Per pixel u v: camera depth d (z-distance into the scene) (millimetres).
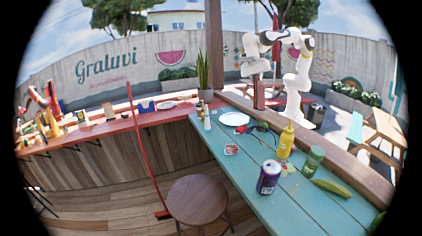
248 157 583
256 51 730
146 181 1558
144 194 1372
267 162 385
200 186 693
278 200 372
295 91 952
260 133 751
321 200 324
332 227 220
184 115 1047
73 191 1157
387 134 734
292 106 956
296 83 861
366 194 233
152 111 1144
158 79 5479
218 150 641
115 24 6518
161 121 991
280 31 664
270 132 696
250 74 789
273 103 2603
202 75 1123
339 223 219
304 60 817
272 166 365
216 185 694
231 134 761
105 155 1265
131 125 918
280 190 407
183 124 1520
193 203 597
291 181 432
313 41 699
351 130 1463
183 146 1635
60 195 996
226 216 764
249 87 3875
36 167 766
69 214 816
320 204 312
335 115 2971
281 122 750
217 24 1197
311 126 947
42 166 832
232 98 1186
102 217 975
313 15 3322
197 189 676
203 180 730
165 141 1511
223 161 571
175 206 577
